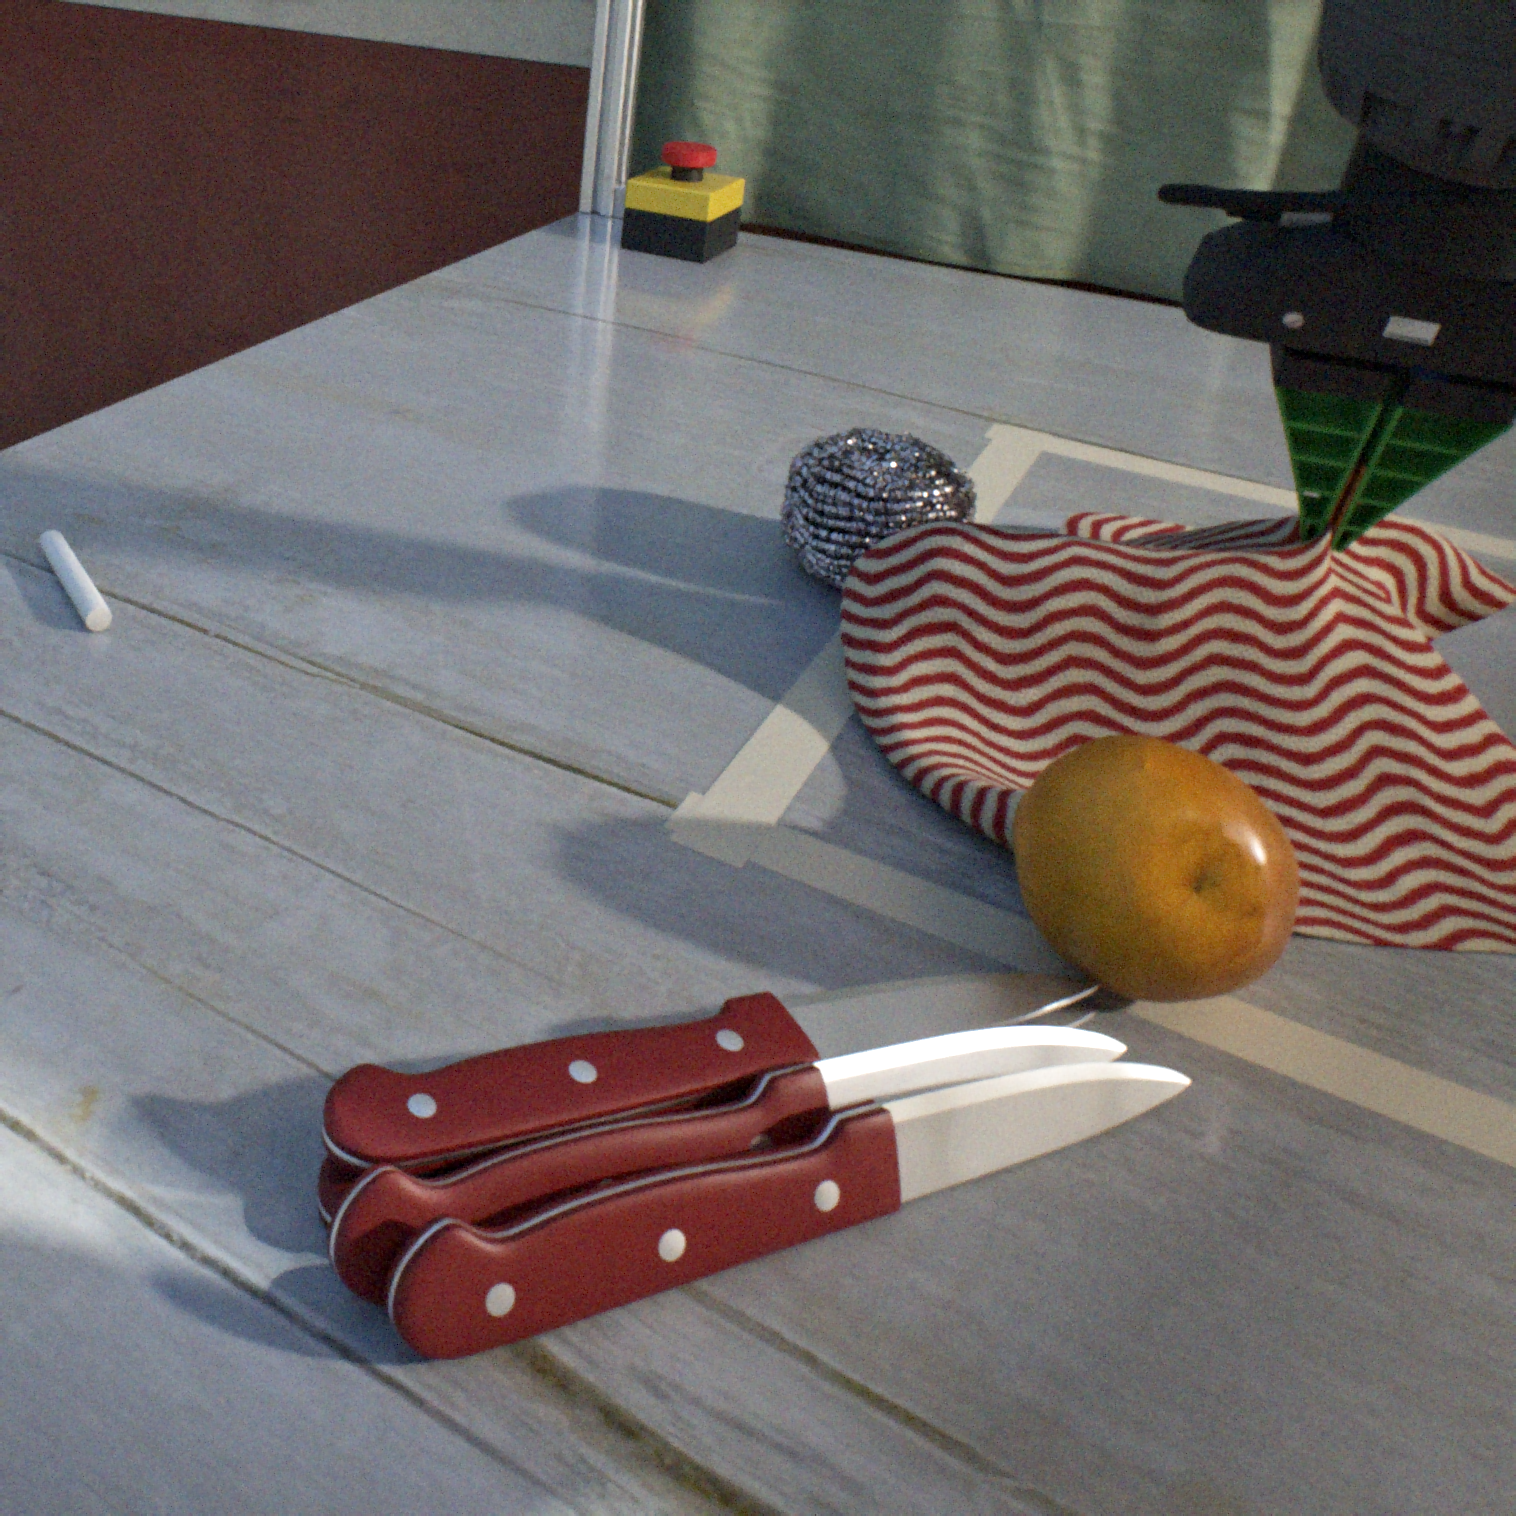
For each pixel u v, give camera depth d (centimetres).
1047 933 42.1
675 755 53.6
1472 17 40.2
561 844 48.7
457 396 86.4
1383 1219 36.2
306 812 49.9
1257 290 49.0
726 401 86.8
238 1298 33.5
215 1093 38.9
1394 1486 30.3
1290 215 48.8
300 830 49.0
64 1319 32.9
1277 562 53.4
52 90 193.7
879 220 119.2
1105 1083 38.3
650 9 125.9
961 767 51.6
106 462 76.3
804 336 98.4
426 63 159.7
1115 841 40.5
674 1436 30.9
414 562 67.0
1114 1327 33.4
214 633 60.7
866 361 94.1
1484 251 44.6
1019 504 74.5
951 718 54.4
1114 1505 29.8
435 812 50.1
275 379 88.2
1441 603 56.0
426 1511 29.4
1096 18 107.1
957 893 47.0
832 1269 34.6
